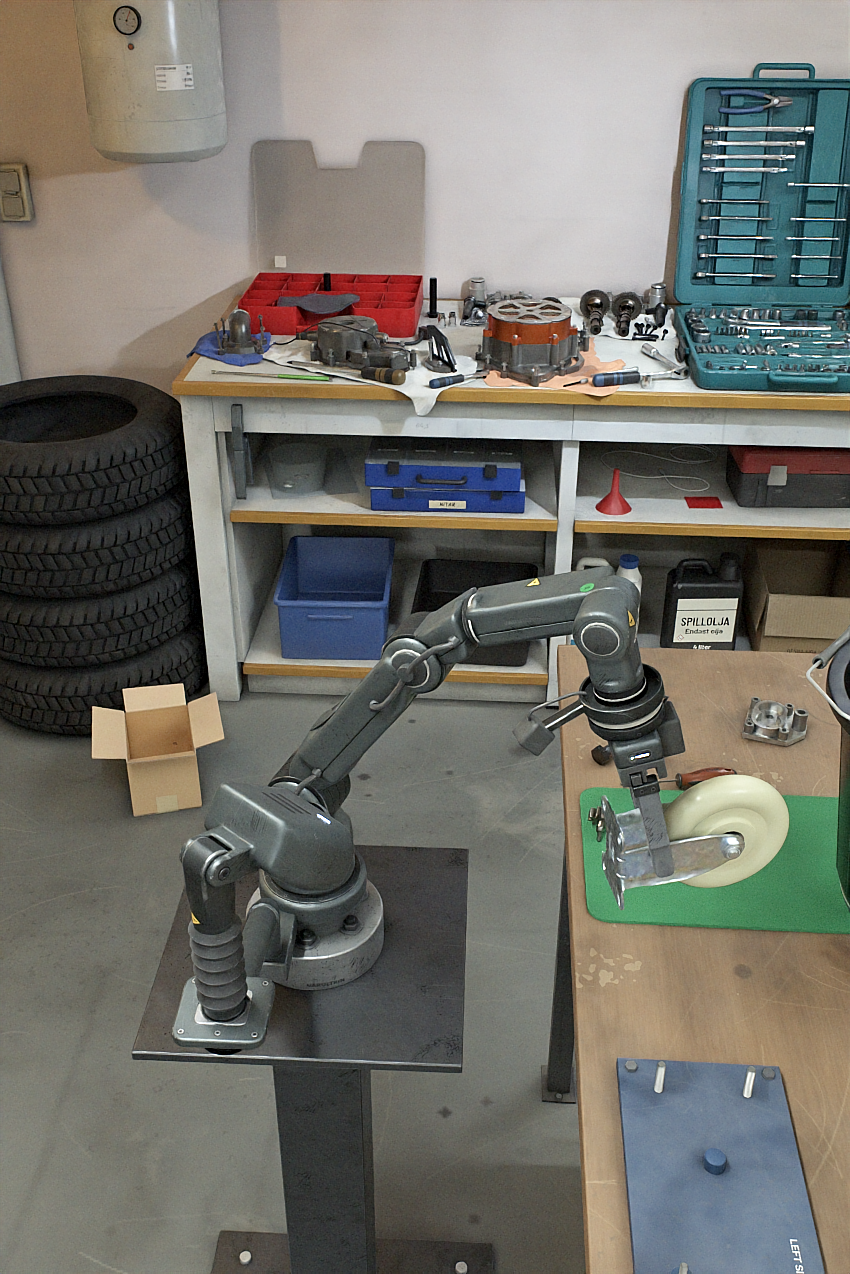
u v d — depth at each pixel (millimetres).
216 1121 2188
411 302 3178
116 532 2951
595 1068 1170
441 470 3004
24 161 3366
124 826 2890
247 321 3049
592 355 3024
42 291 3544
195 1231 2006
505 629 1057
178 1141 2152
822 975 1272
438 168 3302
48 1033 2358
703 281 3277
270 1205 2046
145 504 3031
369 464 3012
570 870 1411
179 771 2884
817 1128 1113
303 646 3300
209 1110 2208
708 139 3136
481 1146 2144
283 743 3177
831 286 3257
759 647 3255
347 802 2968
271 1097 2232
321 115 3255
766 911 1347
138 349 3612
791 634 3206
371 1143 1585
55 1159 2121
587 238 3367
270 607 3568
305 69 3202
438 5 3106
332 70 3198
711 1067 1156
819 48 3096
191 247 3452
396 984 1307
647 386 2818
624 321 3169
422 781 3039
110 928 2601
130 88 2918
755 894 1371
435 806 2955
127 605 3052
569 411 2870
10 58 3237
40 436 3323
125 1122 2186
